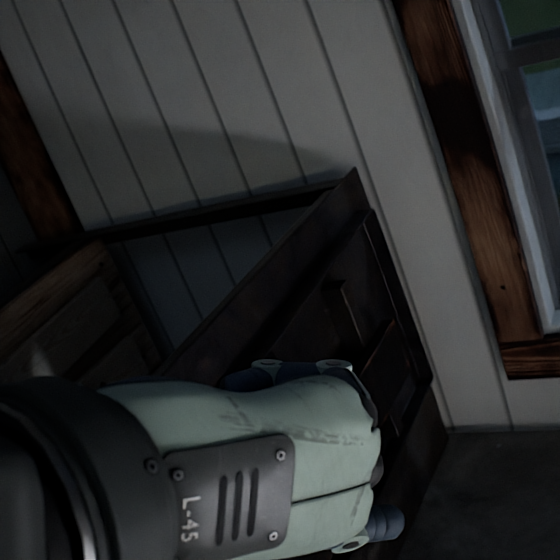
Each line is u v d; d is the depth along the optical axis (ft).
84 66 4.389
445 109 3.506
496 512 3.748
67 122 4.674
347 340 3.416
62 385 0.560
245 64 3.920
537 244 3.848
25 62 4.576
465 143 3.548
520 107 3.658
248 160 4.223
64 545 0.485
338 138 3.907
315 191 3.798
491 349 4.147
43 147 4.850
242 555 0.654
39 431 0.514
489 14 3.414
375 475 0.742
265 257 3.234
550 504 3.645
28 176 5.015
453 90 3.440
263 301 2.984
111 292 4.784
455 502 3.933
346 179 3.684
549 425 4.228
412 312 4.257
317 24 3.632
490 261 3.806
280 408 0.677
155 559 0.523
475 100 3.417
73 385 0.564
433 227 3.927
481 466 4.109
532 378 4.046
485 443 4.272
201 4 3.847
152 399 0.619
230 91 4.045
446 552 3.633
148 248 4.915
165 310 5.142
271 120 4.027
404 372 3.579
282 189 4.223
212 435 0.626
